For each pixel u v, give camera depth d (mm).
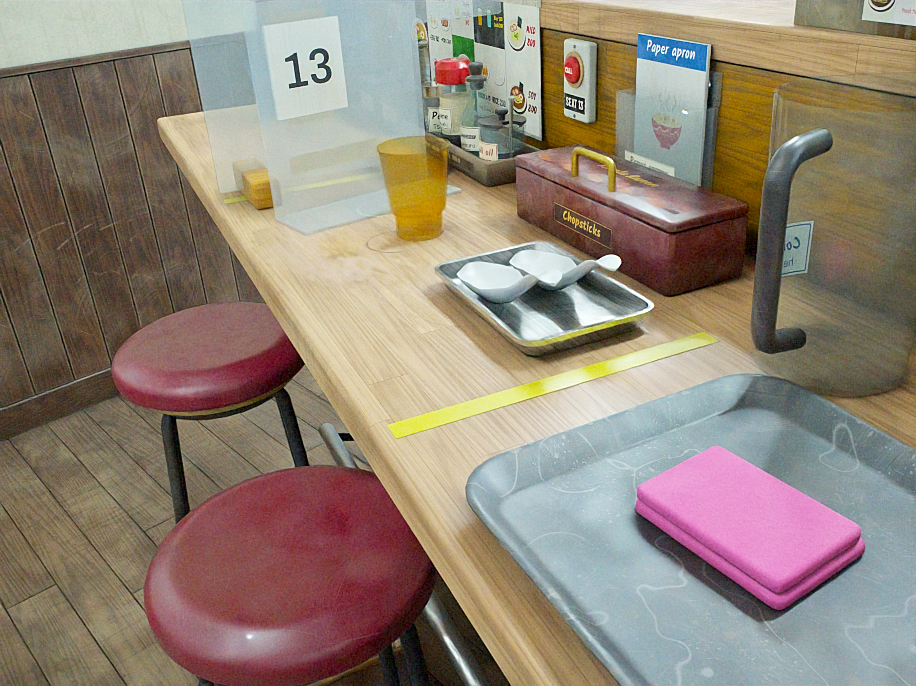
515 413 556
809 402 520
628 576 412
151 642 1589
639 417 517
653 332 647
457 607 1623
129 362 1282
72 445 2212
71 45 2074
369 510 931
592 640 360
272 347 1296
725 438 510
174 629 805
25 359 2231
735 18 721
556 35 980
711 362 601
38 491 2039
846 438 494
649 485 447
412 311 706
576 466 493
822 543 400
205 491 2000
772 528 411
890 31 589
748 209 700
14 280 2152
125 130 2224
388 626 808
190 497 1983
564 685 362
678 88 787
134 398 1252
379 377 610
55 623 1647
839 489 461
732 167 764
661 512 434
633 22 838
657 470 486
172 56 2247
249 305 1440
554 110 1025
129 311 2385
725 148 767
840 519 414
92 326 2325
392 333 671
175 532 923
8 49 1986
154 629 823
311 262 819
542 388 582
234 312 1421
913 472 459
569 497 469
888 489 459
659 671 361
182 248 2434
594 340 634
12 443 2238
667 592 401
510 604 405
